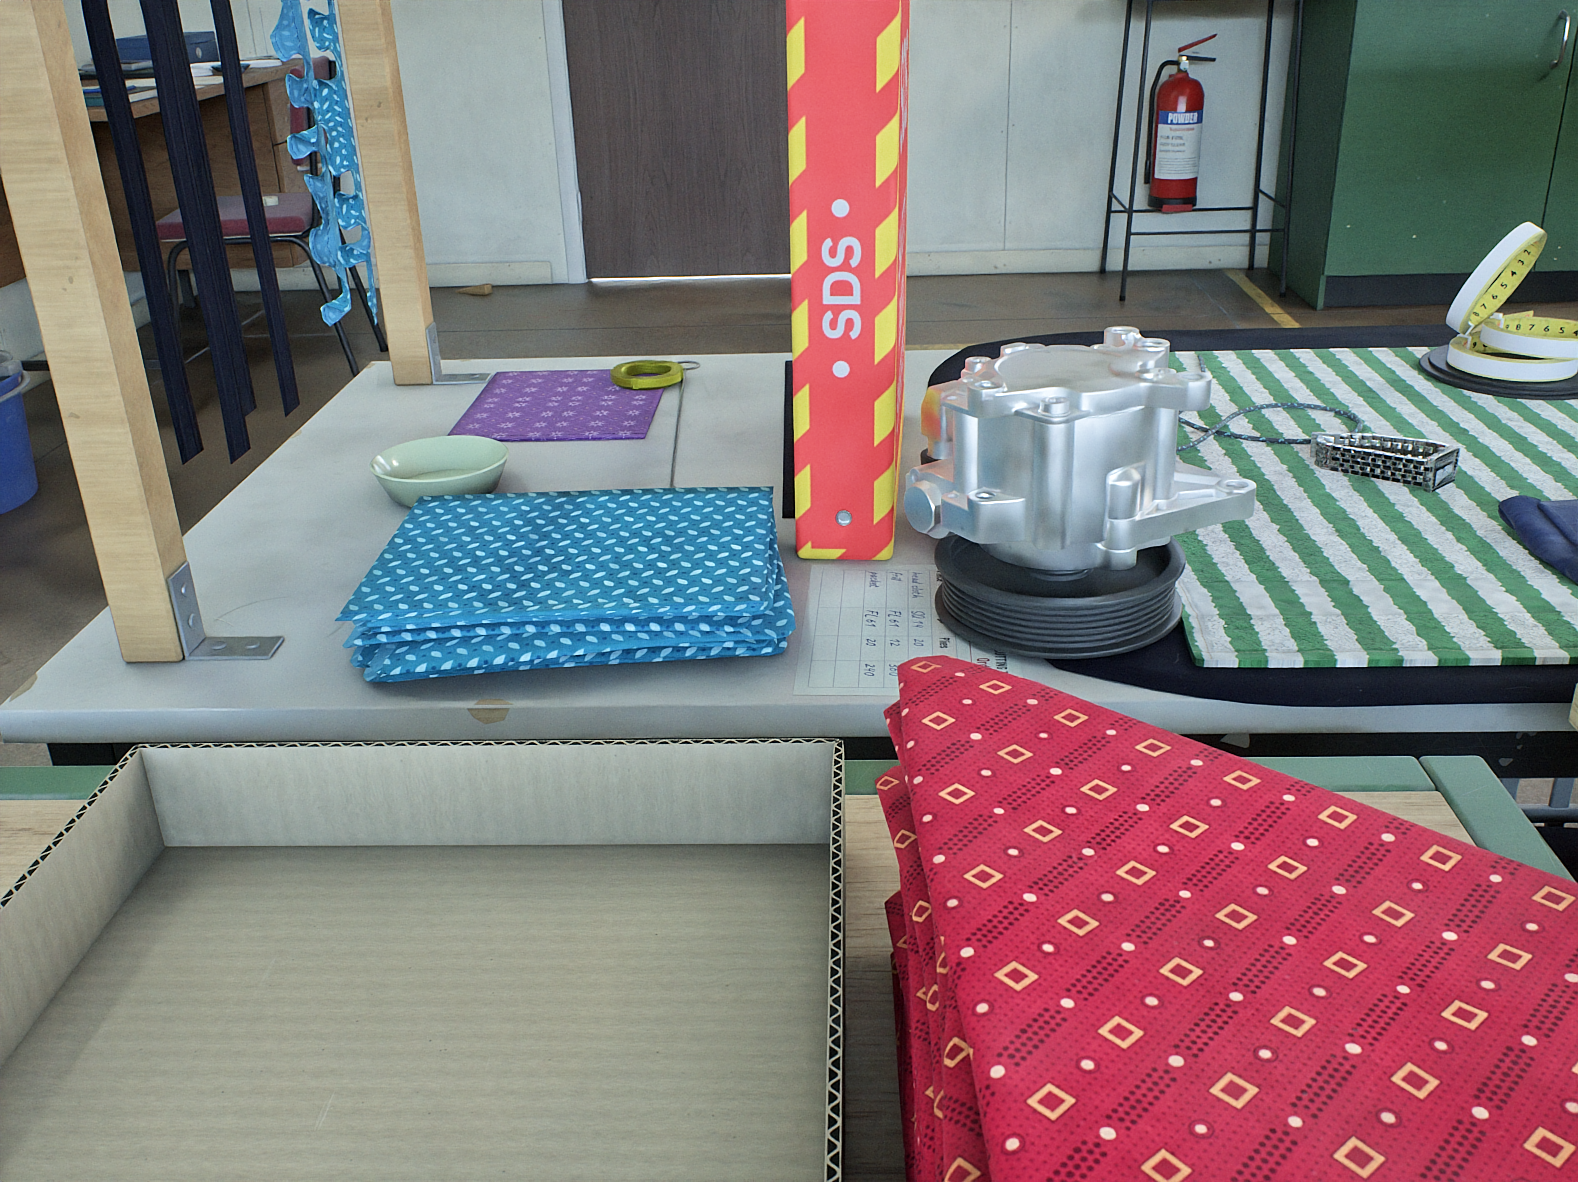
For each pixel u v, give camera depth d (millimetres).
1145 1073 268
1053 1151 251
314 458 988
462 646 681
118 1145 397
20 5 587
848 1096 411
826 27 687
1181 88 4430
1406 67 3965
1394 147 4054
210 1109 408
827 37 689
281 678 695
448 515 796
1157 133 4520
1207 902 315
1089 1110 259
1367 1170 247
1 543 2926
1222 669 671
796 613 743
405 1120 402
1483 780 545
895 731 410
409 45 4614
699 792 509
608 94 4669
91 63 3891
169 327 765
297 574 809
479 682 685
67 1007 449
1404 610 713
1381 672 664
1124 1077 267
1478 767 554
